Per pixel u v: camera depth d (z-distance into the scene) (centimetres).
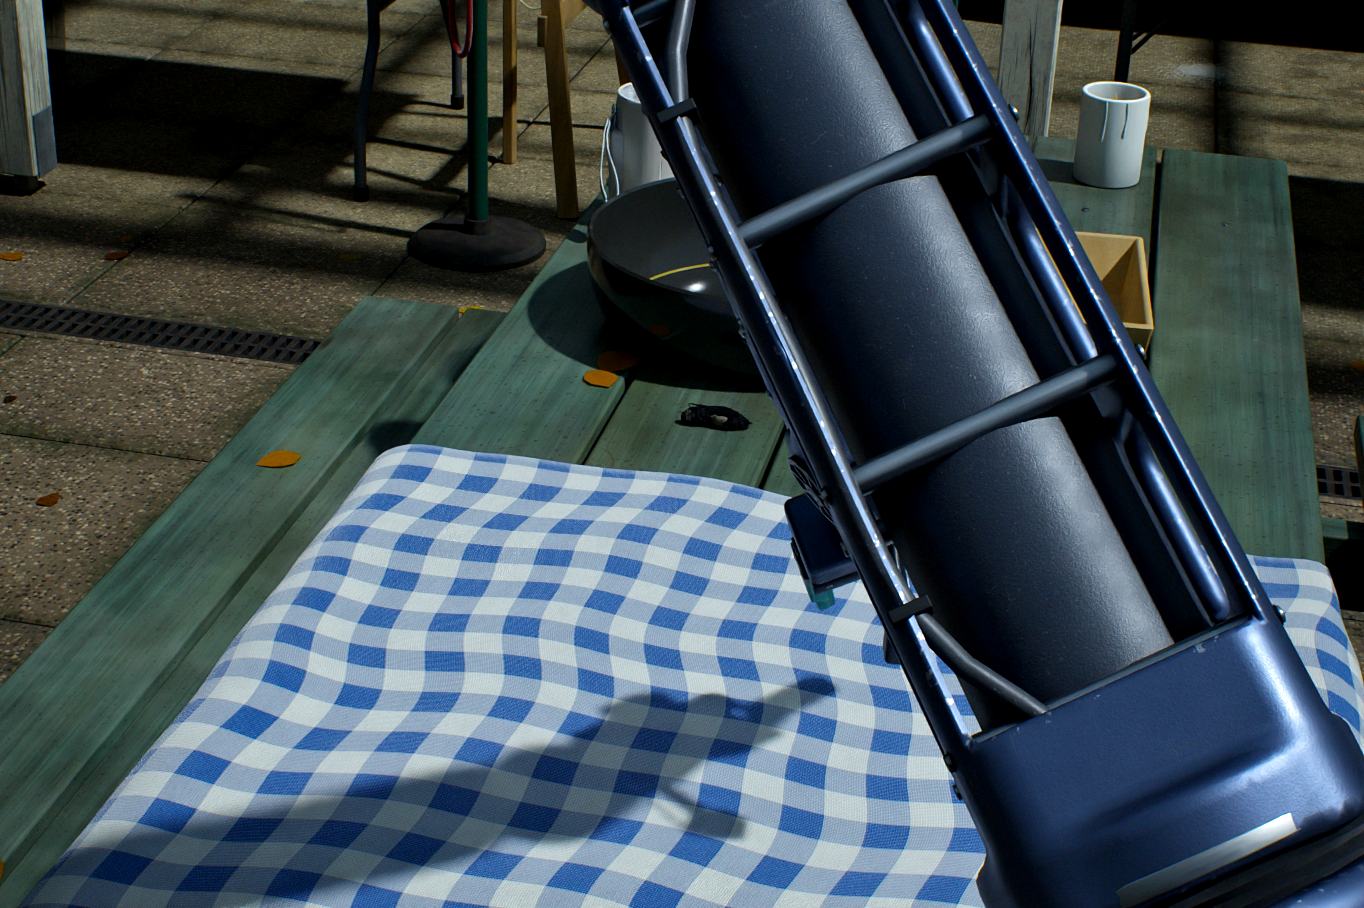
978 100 61.4
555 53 421.3
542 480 168.2
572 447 173.7
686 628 149.2
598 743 136.4
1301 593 155.4
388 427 243.5
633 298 184.6
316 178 446.8
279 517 223.8
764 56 63.3
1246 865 53.0
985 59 541.6
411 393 251.7
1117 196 231.9
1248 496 170.1
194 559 215.4
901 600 57.2
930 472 59.4
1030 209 61.1
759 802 131.4
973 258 61.0
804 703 141.3
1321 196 457.8
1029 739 55.2
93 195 433.3
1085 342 65.2
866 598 153.7
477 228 410.8
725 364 183.1
